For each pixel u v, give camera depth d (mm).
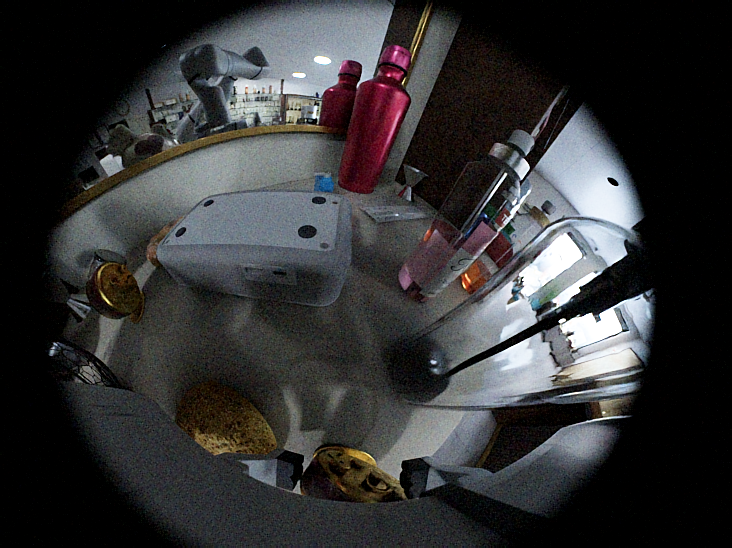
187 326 87
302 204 113
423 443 80
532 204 1443
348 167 211
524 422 466
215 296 109
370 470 50
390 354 120
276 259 81
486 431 701
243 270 83
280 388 90
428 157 254
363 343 120
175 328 81
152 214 93
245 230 87
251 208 101
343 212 114
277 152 174
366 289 146
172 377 61
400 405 99
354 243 175
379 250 178
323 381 100
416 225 239
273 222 95
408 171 243
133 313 60
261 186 217
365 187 243
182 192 114
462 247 85
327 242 94
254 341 102
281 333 110
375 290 148
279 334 110
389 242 191
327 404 91
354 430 84
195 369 74
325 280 93
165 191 89
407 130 221
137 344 54
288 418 80
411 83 98
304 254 84
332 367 106
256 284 96
